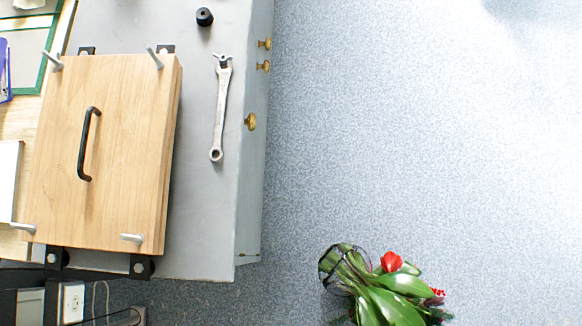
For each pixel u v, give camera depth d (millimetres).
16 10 697
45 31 683
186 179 622
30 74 662
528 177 1398
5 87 653
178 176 623
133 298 1295
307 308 1294
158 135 565
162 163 562
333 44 1516
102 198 544
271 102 1459
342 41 1519
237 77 662
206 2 696
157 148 561
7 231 598
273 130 1435
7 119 645
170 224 605
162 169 563
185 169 625
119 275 1227
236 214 616
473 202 1376
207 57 670
